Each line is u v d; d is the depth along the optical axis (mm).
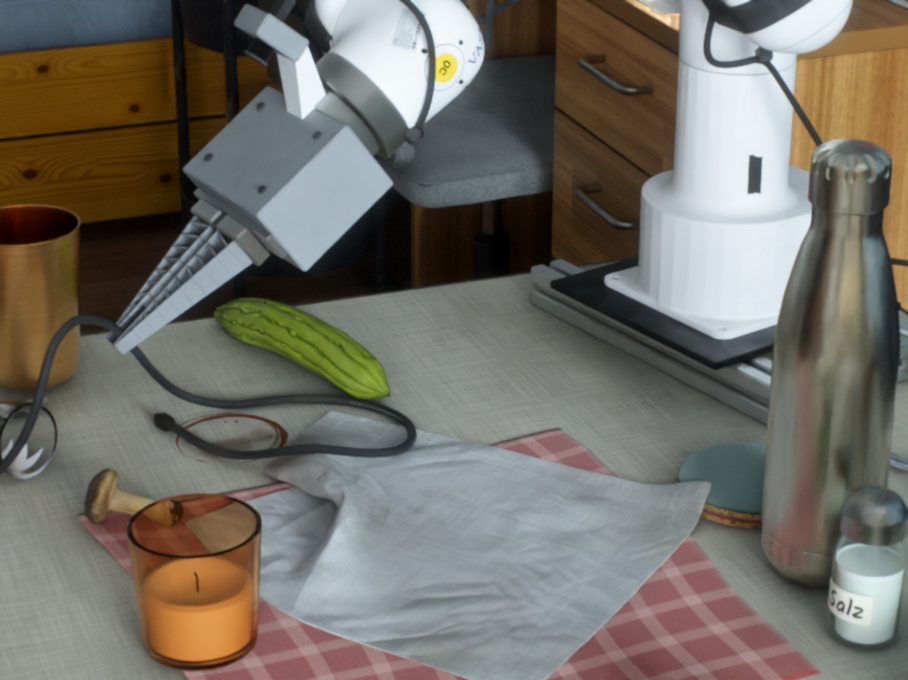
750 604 1234
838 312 1172
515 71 3103
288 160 1378
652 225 1513
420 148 2817
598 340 1572
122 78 3699
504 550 1286
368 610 1223
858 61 2338
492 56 3266
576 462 1392
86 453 1405
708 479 1347
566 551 1285
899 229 2442
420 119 1416
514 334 1581
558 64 2662
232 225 1390
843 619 1185
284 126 1410
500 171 2770
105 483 1301
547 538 1300
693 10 1462
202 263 1389
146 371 1521
